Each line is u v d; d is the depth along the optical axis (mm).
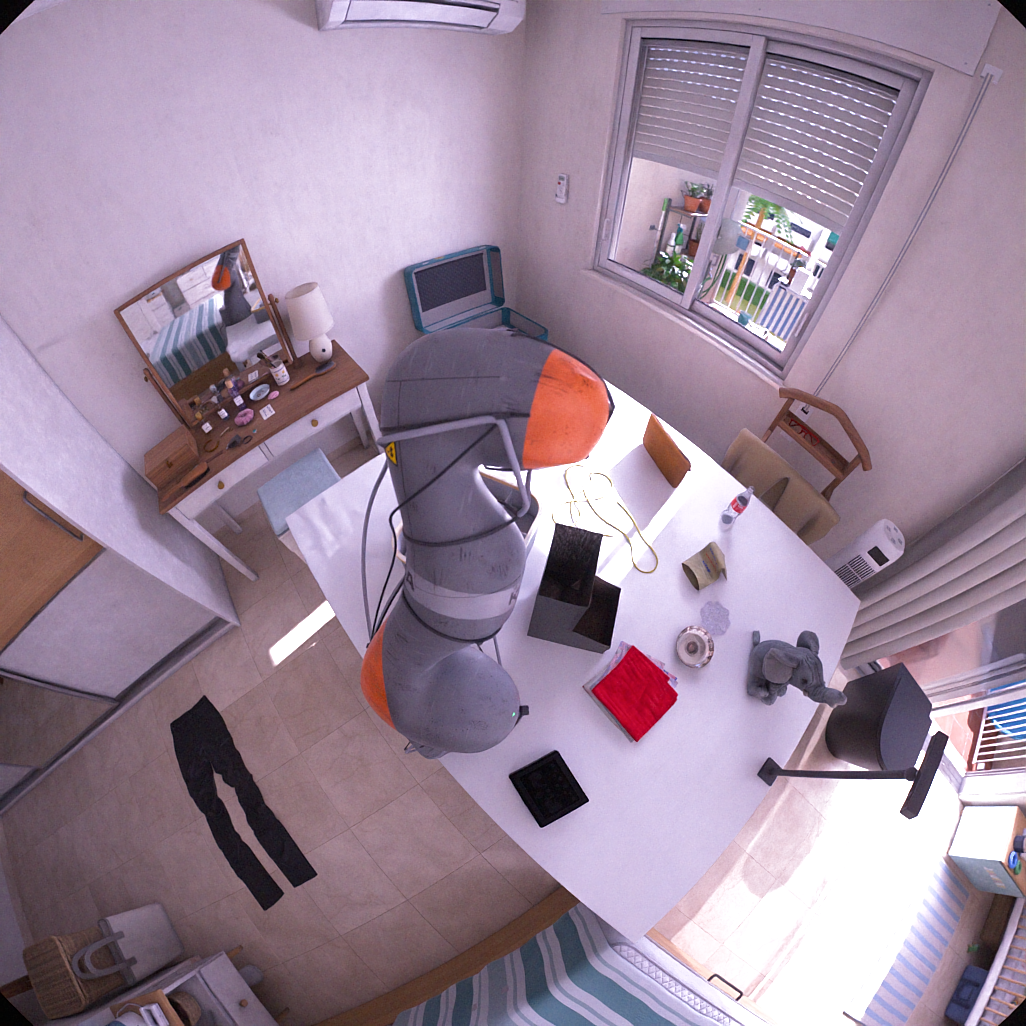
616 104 898
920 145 313
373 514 1087
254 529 1845
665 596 974
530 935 751
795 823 1059
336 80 667
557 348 333
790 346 1125
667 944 723
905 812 255
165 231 697
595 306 1750
